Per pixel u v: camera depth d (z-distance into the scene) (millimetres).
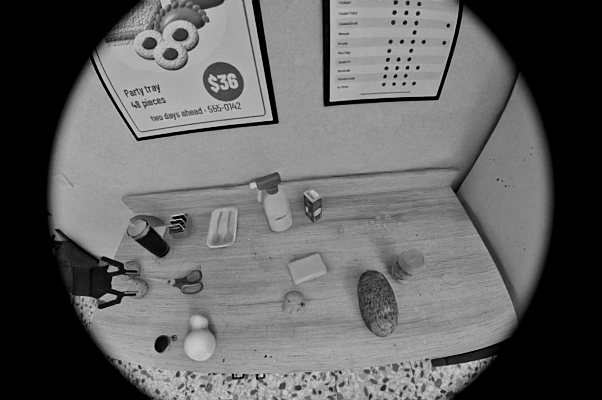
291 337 547
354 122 651
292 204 835
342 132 676
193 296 632
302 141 695
